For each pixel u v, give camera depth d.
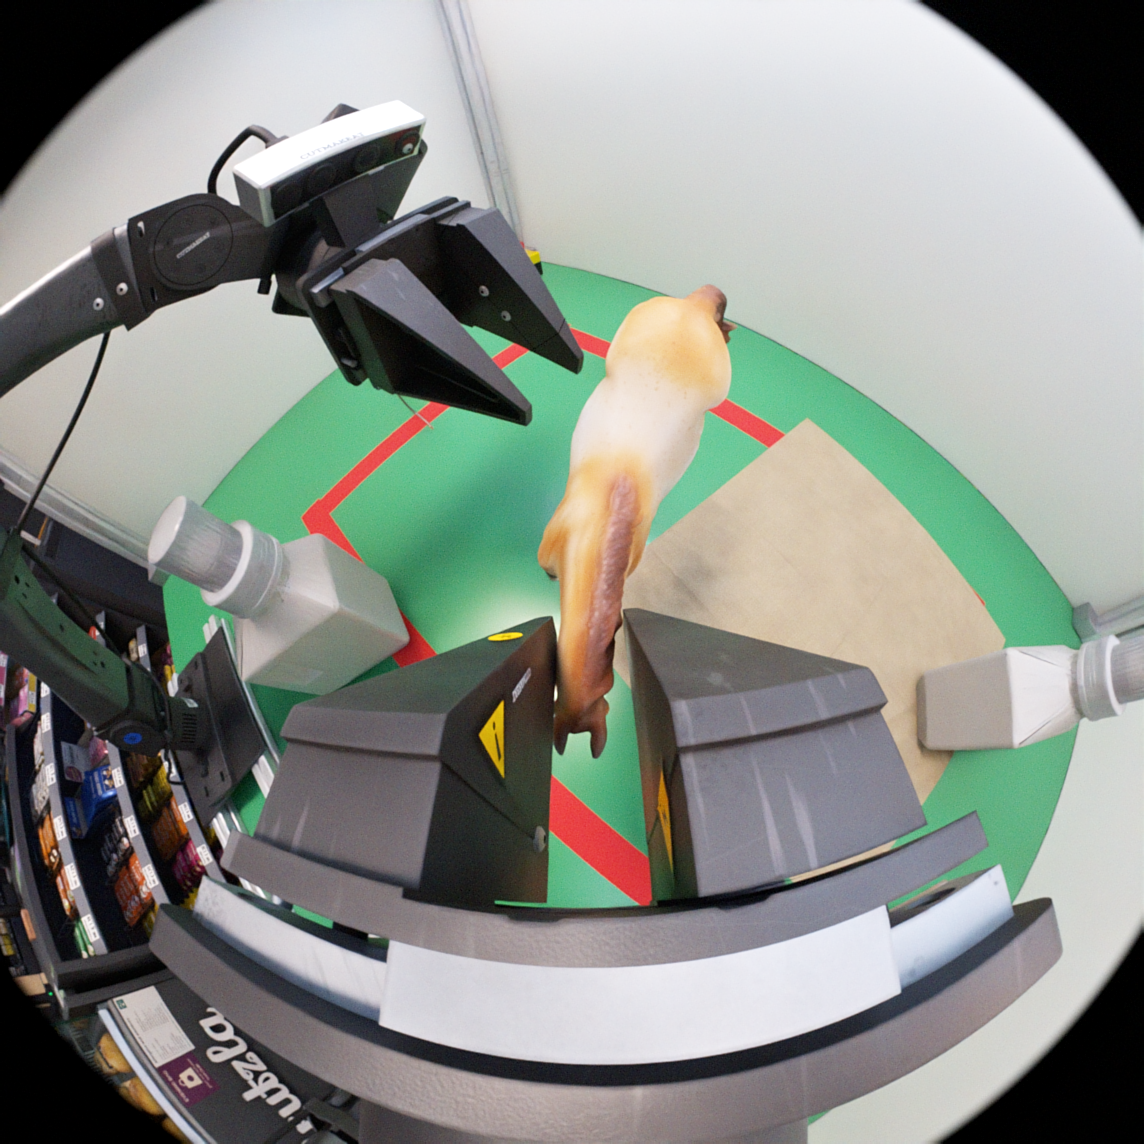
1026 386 0.169
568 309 0.525
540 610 0.337
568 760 0.285
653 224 0.409
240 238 0.088
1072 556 0.195
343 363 0.150
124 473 0.333
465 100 0.283
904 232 0.177
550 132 0.328
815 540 0.324
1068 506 0.179
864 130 0.108
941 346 0.242
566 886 0.243
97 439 0.261
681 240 0.406
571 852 0.255
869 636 0.280
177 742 0.238
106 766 0.486
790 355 0.431
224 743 0.285
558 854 0.255
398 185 0.124
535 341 0.165
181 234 0.063
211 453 0.468
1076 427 0.128
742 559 0.328
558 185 0.429
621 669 0.307
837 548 0.317
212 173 0.057
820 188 0.207
